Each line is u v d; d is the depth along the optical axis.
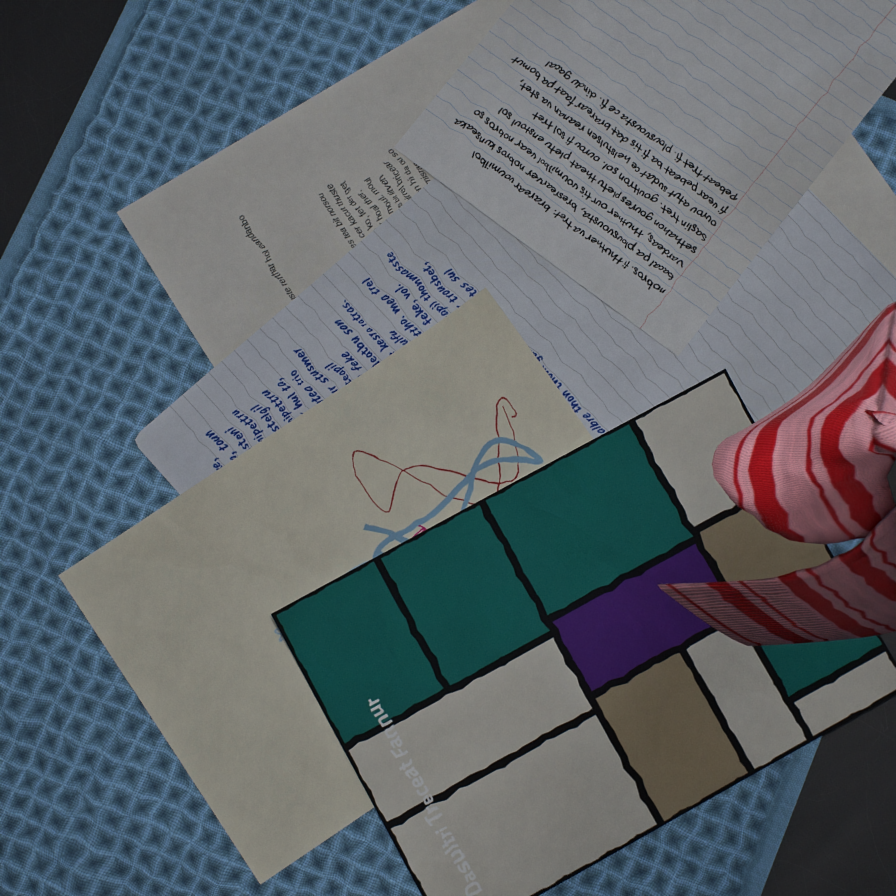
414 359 1.024
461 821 0.982
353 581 1.000
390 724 0.990
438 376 1.023
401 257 1.035
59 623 1.001
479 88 1.052
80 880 0.978
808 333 1.029
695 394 1.019
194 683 0.995
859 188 1.044
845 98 1.053
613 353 1.026
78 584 1.004
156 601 1.002
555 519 1.009
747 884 0.979
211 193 1.042
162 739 0.990
